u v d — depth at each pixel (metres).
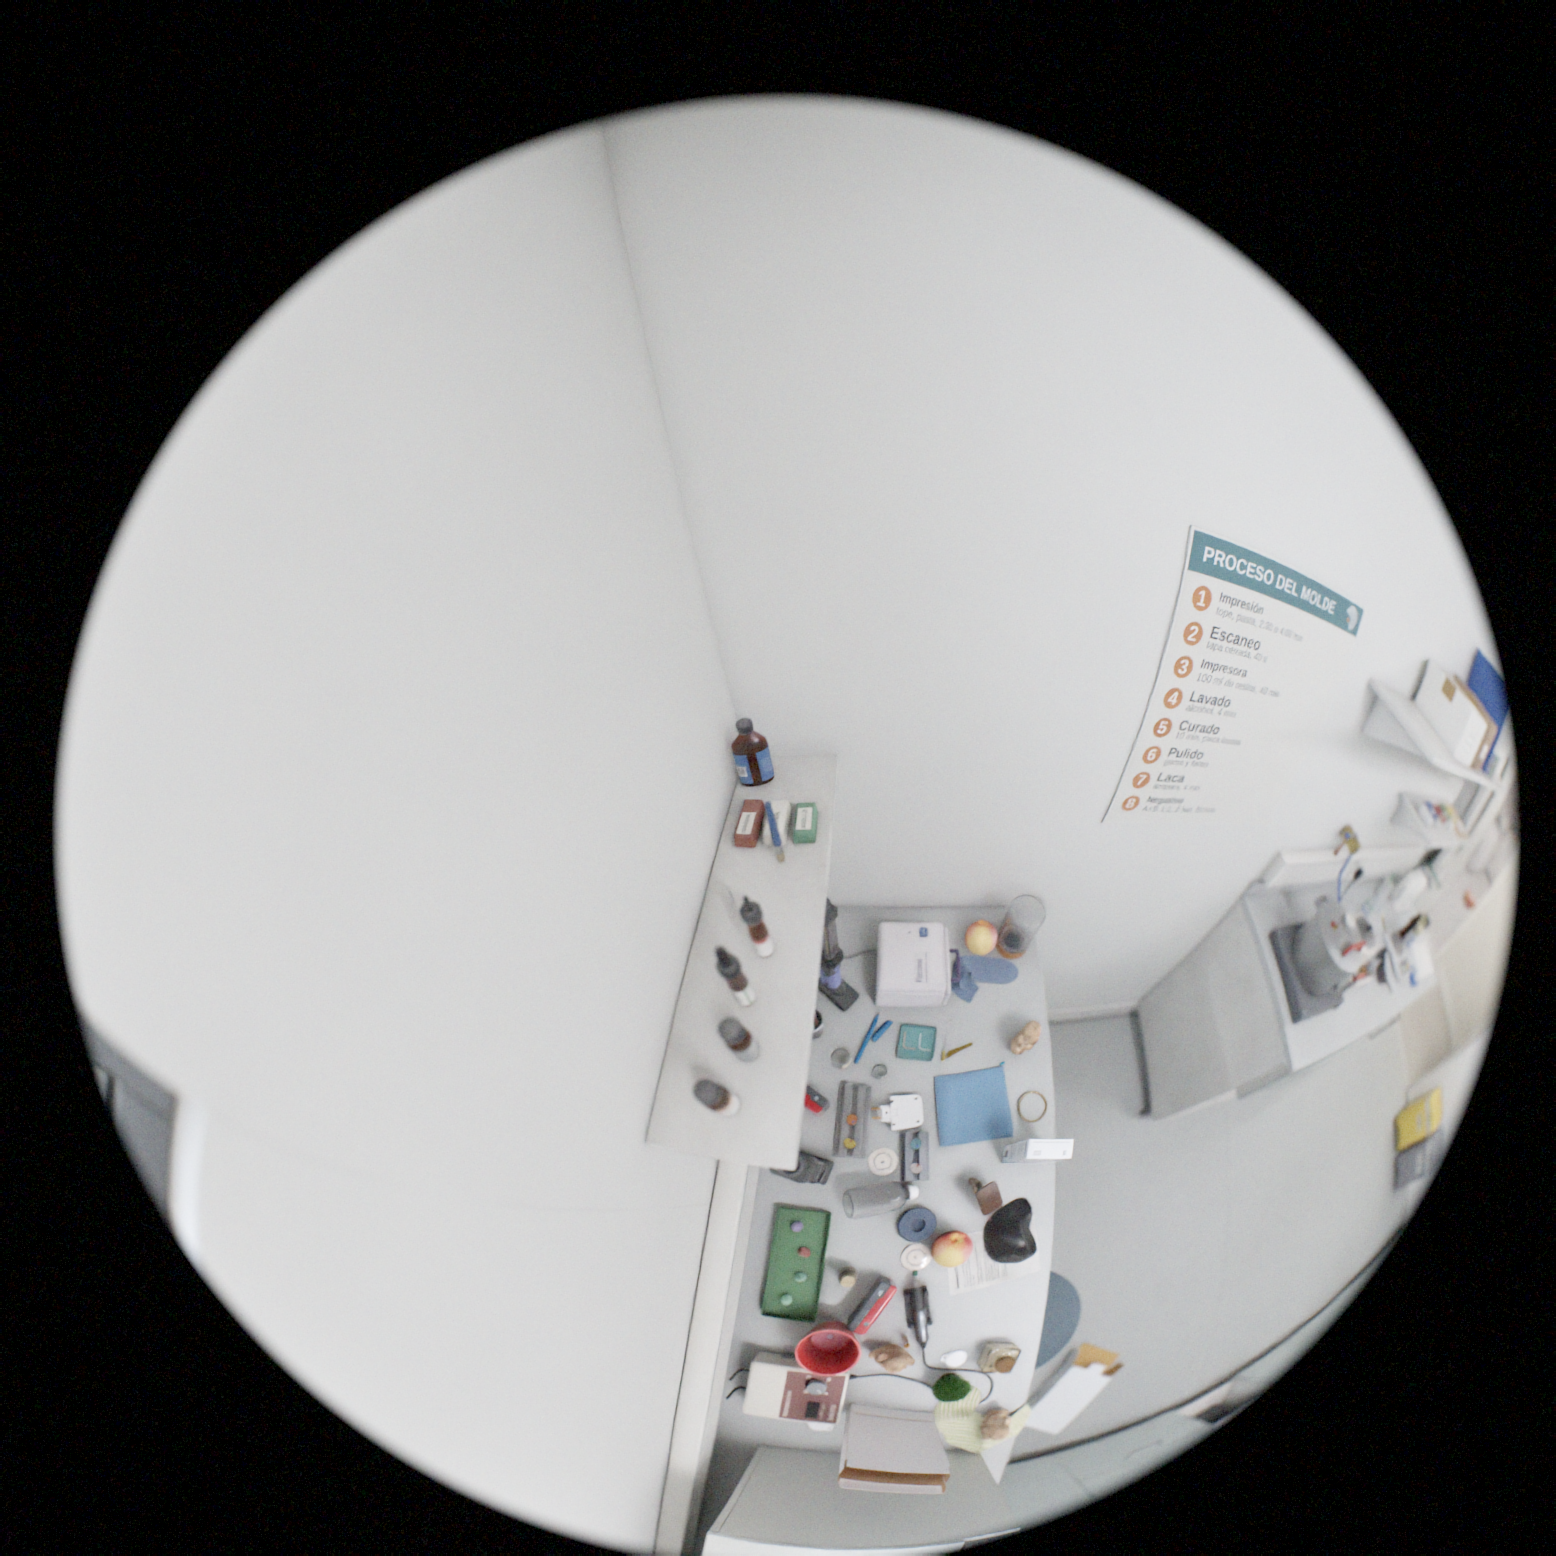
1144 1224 0.922
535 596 0.268
